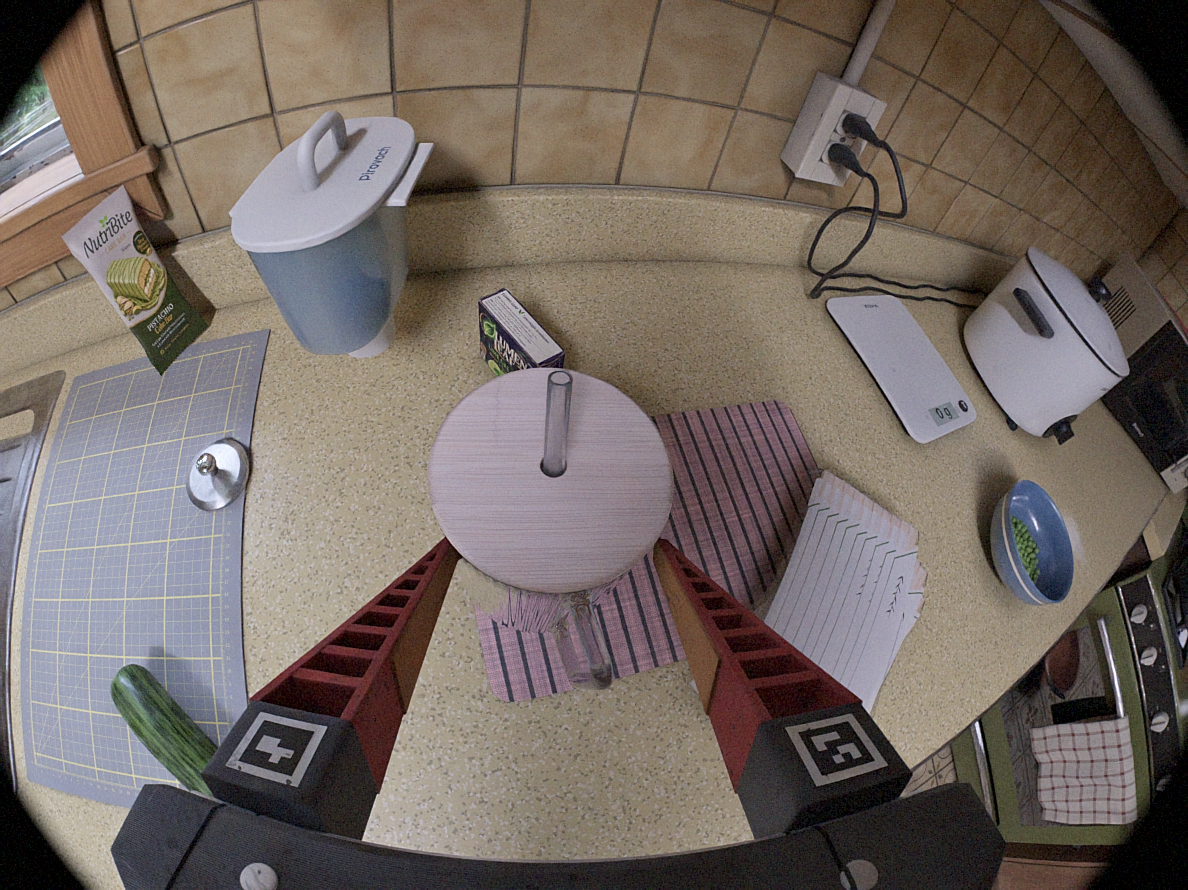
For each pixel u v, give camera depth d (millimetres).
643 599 344
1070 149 414
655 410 432
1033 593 333
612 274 517
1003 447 505
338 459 361
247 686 260
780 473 418
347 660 96
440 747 271
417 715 279
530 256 494
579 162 424
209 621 273
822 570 334
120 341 376
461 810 251
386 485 358
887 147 335
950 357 573
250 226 192
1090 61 251
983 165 465
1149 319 511
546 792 266
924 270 641
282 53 241
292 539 322
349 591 313
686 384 453
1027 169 465
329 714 87
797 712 94
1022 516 422
